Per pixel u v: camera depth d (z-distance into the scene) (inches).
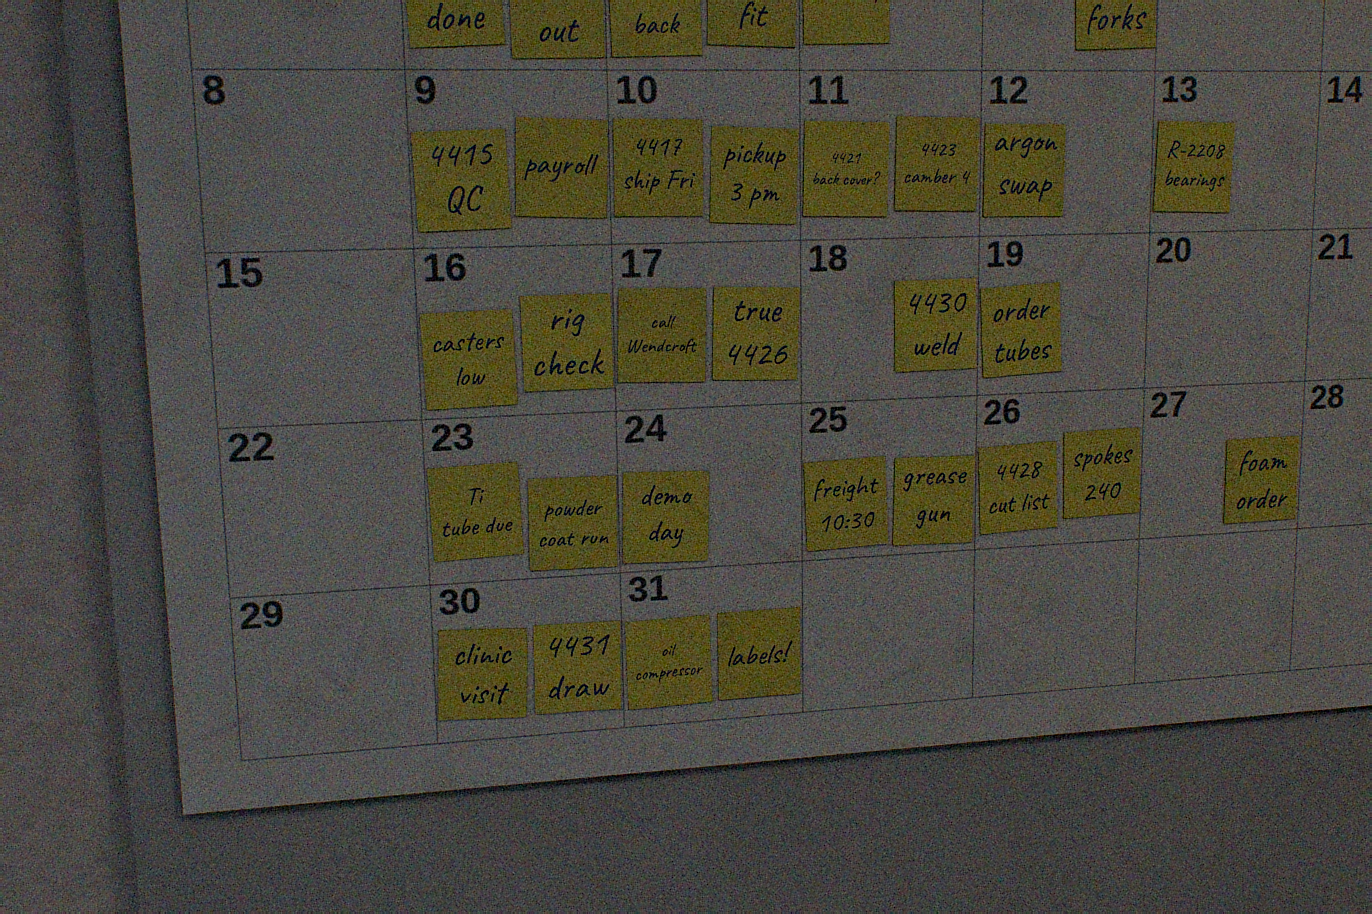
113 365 19.86
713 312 21.21
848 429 21.91
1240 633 23.81
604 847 22.39
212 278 19.77
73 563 20.62
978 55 21.39
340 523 20.64
